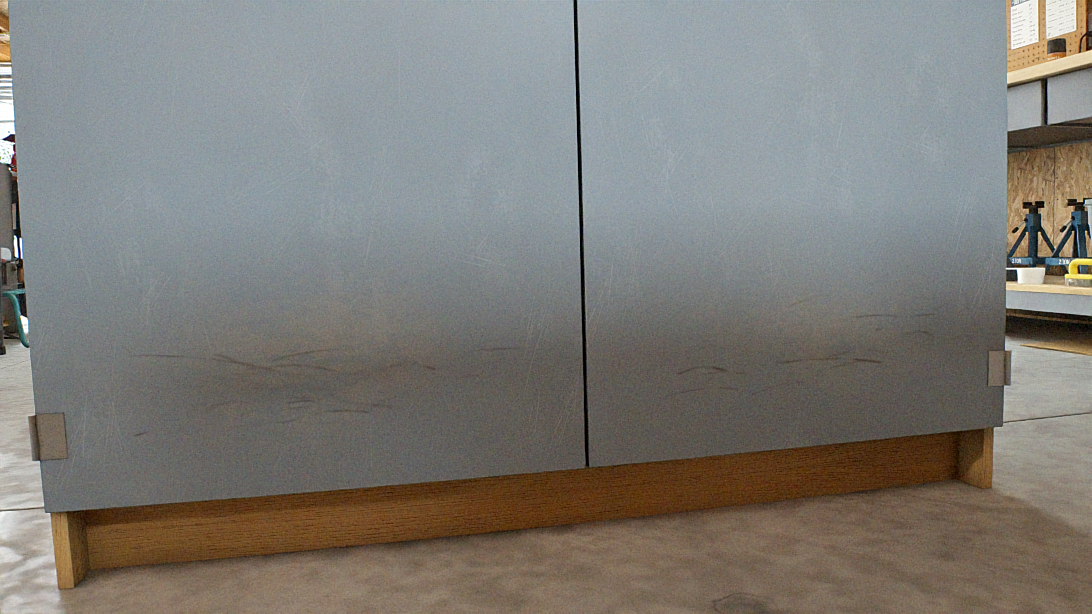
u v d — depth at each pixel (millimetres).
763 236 1002
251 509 963
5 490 1255
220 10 846
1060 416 1563
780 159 1000
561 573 894
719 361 1001
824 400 1038
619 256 963
